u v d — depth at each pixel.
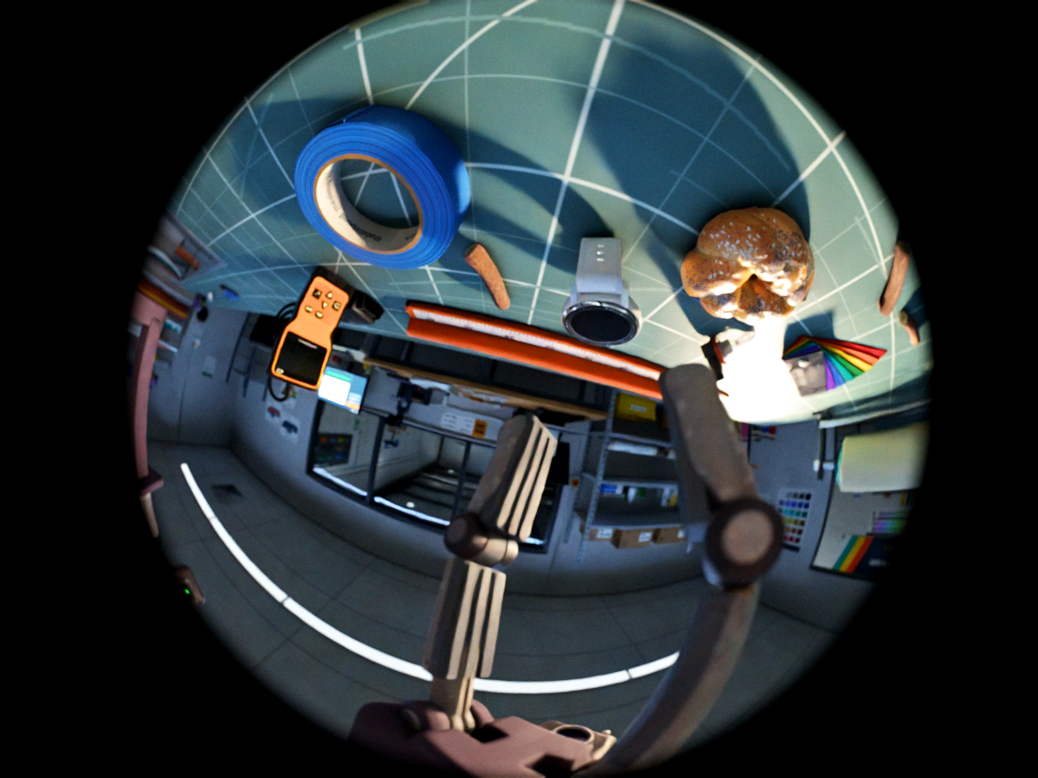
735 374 0.223
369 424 6.297
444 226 0.099
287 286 0.207
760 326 0.127
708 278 0.087
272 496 1.361
